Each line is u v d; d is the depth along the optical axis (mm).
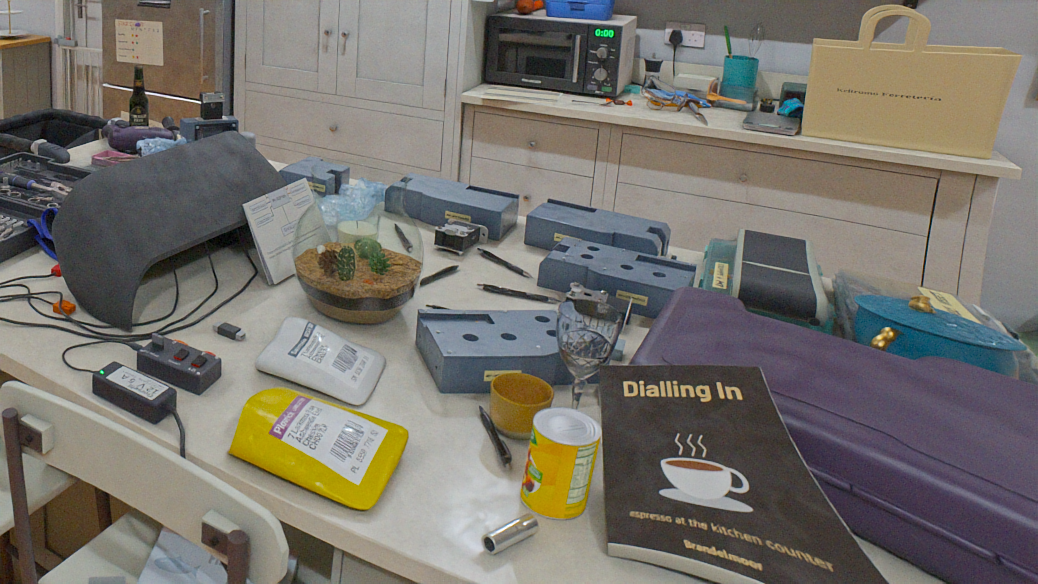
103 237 1310
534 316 1197
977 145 2087
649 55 3052
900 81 2133
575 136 2751
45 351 1235
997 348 1019
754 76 2690
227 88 3670
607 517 791
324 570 1117
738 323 1026
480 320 1210
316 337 1190
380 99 3190
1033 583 780
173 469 884
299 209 1560
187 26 3651
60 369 1186
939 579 816
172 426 1050
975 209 2103
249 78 3586
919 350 1041
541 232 1580
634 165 2631
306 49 3386
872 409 858
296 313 1345
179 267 1521
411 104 3110
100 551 1170
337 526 865
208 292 1420
